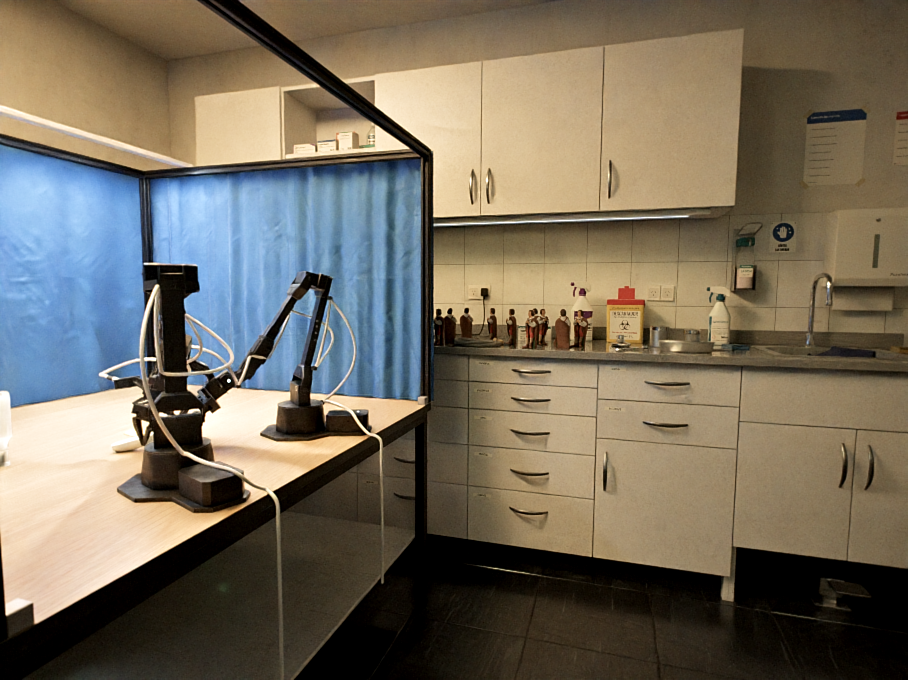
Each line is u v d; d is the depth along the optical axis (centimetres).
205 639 135.4
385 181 193.1
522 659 162.4
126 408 180.3
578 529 205.9
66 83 255.8
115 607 74.1
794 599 195.4
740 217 231.6
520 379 207.7
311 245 204.9
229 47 295.3
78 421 161.7
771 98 225.2
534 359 205.5
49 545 82.4
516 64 222.5
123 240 219.5
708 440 189.7
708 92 202.7
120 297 219.6
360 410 154.3
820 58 219.0
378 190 195.4
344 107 279.5
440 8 253.8
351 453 136.7
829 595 191.5
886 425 173.7
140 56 294.7
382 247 195.6
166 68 311.9
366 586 160.4
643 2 236.4
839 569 217.0
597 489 202.5
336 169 199.9
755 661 162.1
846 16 215.3
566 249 254.1
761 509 186.5
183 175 216.0
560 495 207.8
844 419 177.0
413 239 192.9
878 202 217.3
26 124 239.1
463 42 261.0
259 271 213.7
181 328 106.5
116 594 73.0
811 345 218.8
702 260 237.3
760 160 228.3
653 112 208.9
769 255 229.5
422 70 234.4
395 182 193.5
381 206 195.0
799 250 226.1
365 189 196.5
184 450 103.9
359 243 198.8
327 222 202.4
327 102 272.3
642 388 194.8
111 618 73.5
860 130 216.9
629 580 207.7
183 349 107.0
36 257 186.0
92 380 207.0
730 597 193.8
